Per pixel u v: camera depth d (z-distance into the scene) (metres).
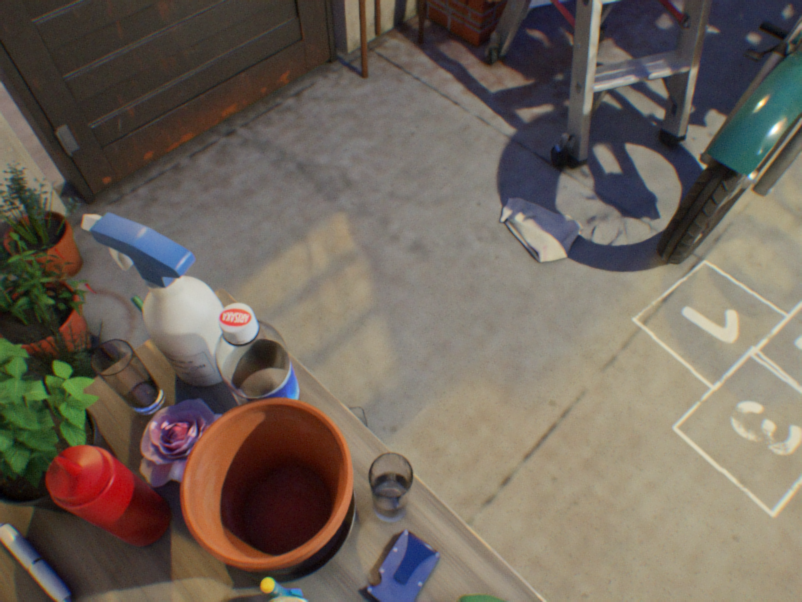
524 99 2.273
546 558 1.385
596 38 1.771
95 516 0.526
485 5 2.301
